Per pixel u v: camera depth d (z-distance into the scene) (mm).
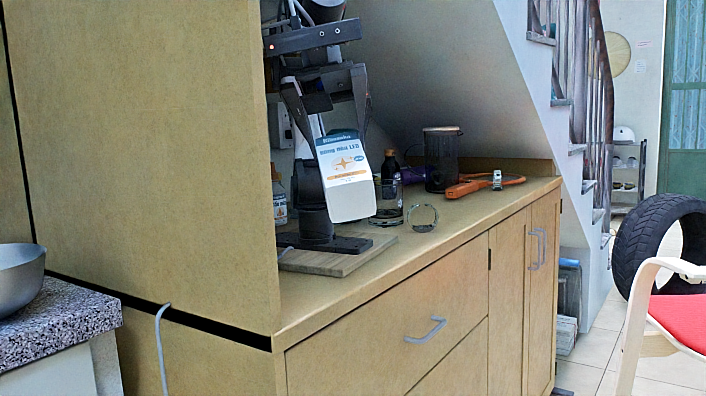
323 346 693
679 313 1492
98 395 726
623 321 2515
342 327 727
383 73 1535
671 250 3615
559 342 2210
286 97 698
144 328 762
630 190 4406
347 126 1684
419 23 1284
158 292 725
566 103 1716
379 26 1341
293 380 646
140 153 693
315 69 696
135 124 688
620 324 2484
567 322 2273
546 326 1729
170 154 656
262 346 618
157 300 729
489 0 1145
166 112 646
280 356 620
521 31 1319
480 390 1218
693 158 4501
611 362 2132
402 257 888
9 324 636
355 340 757
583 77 2114
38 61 810
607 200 2840
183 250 675
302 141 912
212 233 635
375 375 811
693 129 6556
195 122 618
